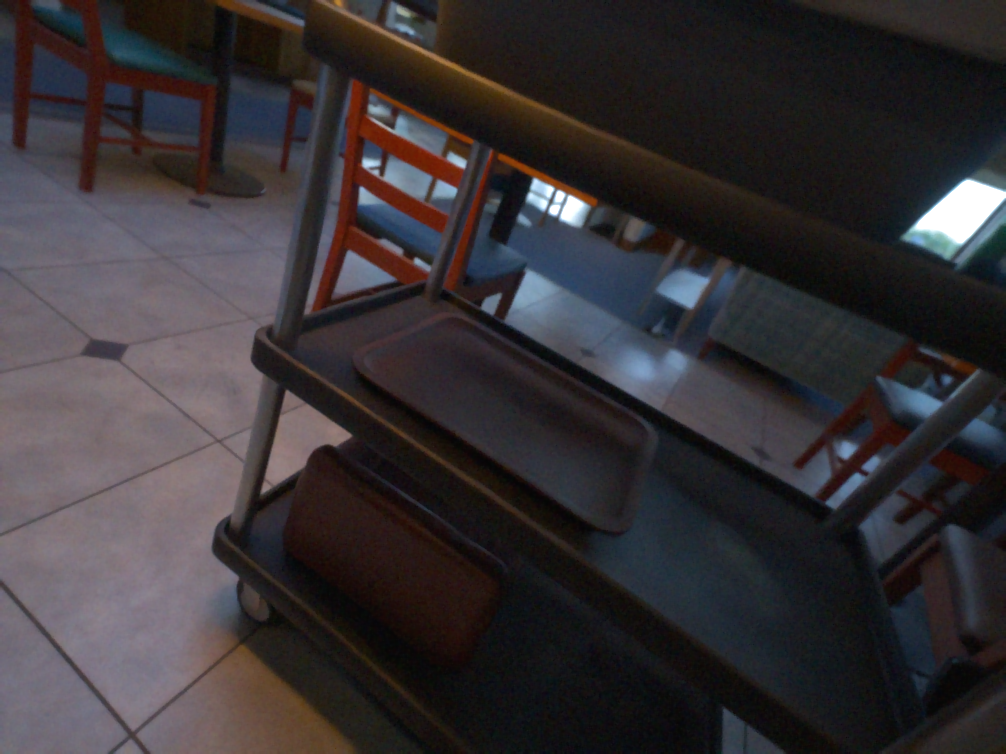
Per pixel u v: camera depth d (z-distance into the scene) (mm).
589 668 867
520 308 2574
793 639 575
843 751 459
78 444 1065
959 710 438
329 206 2802
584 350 2413
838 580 696
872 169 378
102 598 853
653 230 5184
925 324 349
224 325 1562
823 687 536
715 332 2778
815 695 524
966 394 668
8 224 1609
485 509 555
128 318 1438
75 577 865
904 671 567
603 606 523
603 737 786
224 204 2309
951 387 3487
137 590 878
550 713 784
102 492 998
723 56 391
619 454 750
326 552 783
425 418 658
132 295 1529
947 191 379
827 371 2581
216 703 789
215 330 1526
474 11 460
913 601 1615
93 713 738
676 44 401
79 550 901
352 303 800
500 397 763
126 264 1650
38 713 721
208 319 1559
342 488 727
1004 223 541
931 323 348
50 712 725
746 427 2331
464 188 868
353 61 472
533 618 903
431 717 698
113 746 718
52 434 1065
